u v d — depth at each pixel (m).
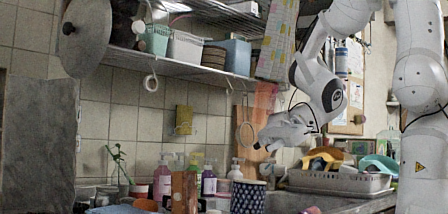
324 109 1.259
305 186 1.932
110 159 1.388
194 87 1.709
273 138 1.267
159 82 1.564
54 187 1.114
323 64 1.315
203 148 1.747
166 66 1.413
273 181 1.950
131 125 1.460
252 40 1.947
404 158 0.883
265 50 1.639
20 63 1.142
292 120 1.315
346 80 2.818
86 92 1.319
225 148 1.857
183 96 1.661
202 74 1.482
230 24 1.725
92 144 1.335
